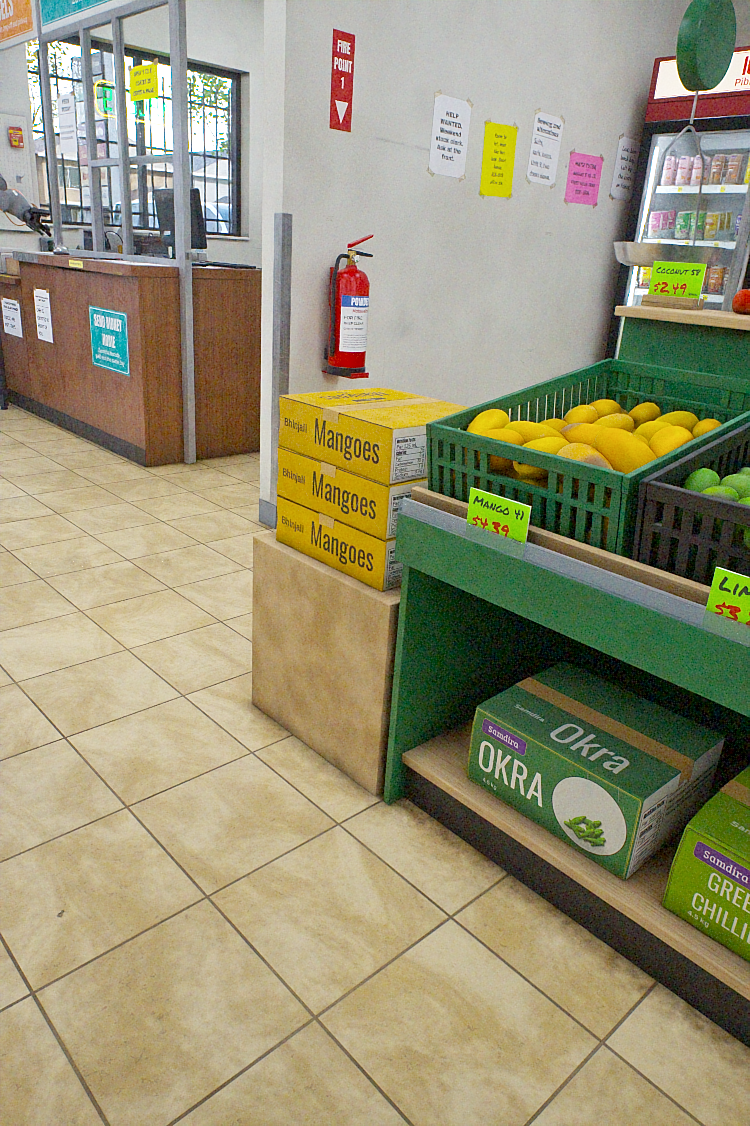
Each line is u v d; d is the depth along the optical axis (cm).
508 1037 117.2
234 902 138.0
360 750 167.1
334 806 163.3
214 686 204.4
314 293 296.2
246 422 426.0
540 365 405.3
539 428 130.3
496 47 318.5
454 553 131.9
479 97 320.8
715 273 377.6
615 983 127.1
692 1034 119.5
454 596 156.8
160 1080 108.1
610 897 129.0
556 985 126.1
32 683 200.4
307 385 307.7
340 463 156.3
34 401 486.2
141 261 398.6
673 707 179.0
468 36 307.2
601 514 114.0
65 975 122.4
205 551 292.5
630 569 111.2
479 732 149.6
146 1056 111.1
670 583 107.1
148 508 334.7
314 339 303.0
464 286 349.4
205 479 380.4
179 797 163.0
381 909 138.5
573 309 409.4
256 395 424.9
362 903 139.5
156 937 130.1
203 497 353.7
